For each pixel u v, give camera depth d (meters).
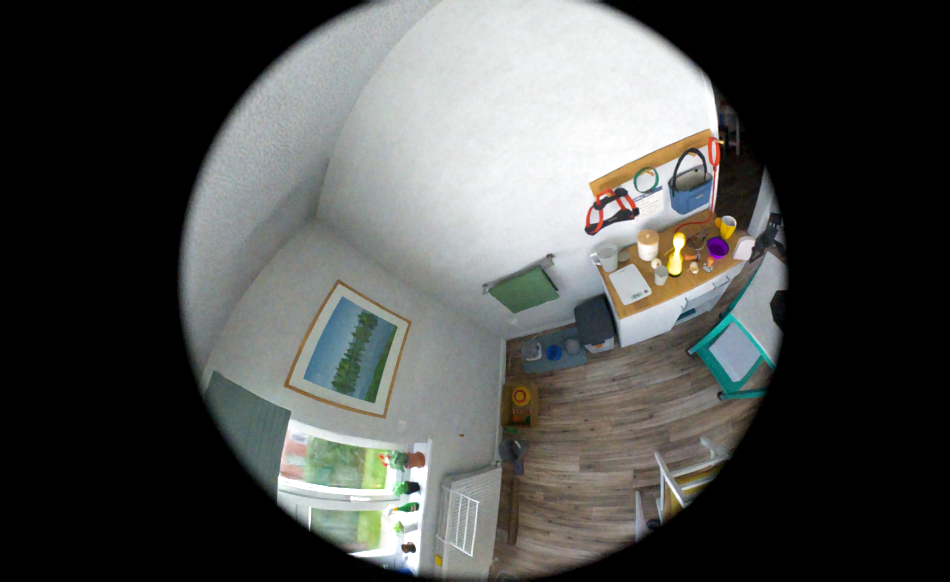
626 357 1.065
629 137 0.414
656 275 0.629
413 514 0.453
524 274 1.018
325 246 0.844
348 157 0.565
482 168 0.640
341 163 0.582
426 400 1.007
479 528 0.498
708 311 0.672
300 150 0.326
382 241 0.991
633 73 0.204
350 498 0.345
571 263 1.012
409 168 0.642
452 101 0.425
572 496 0.598
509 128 0.500
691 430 0.383
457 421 1.094
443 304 1.520
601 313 1.086
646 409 0.725
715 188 0.362
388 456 0.627
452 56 0.283
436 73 0.333
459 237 0.941
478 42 0.239
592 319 1.113
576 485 0.654
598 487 0.550
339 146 0.512
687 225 0.560
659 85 0.190
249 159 0.142
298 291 0.640
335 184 0.667
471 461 0.968
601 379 1.113
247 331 0.344
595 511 0.407
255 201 0.256
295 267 0.653
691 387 0.554
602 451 0.740
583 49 0.201
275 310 0.504
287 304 0.569
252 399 0.228
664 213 0.617
